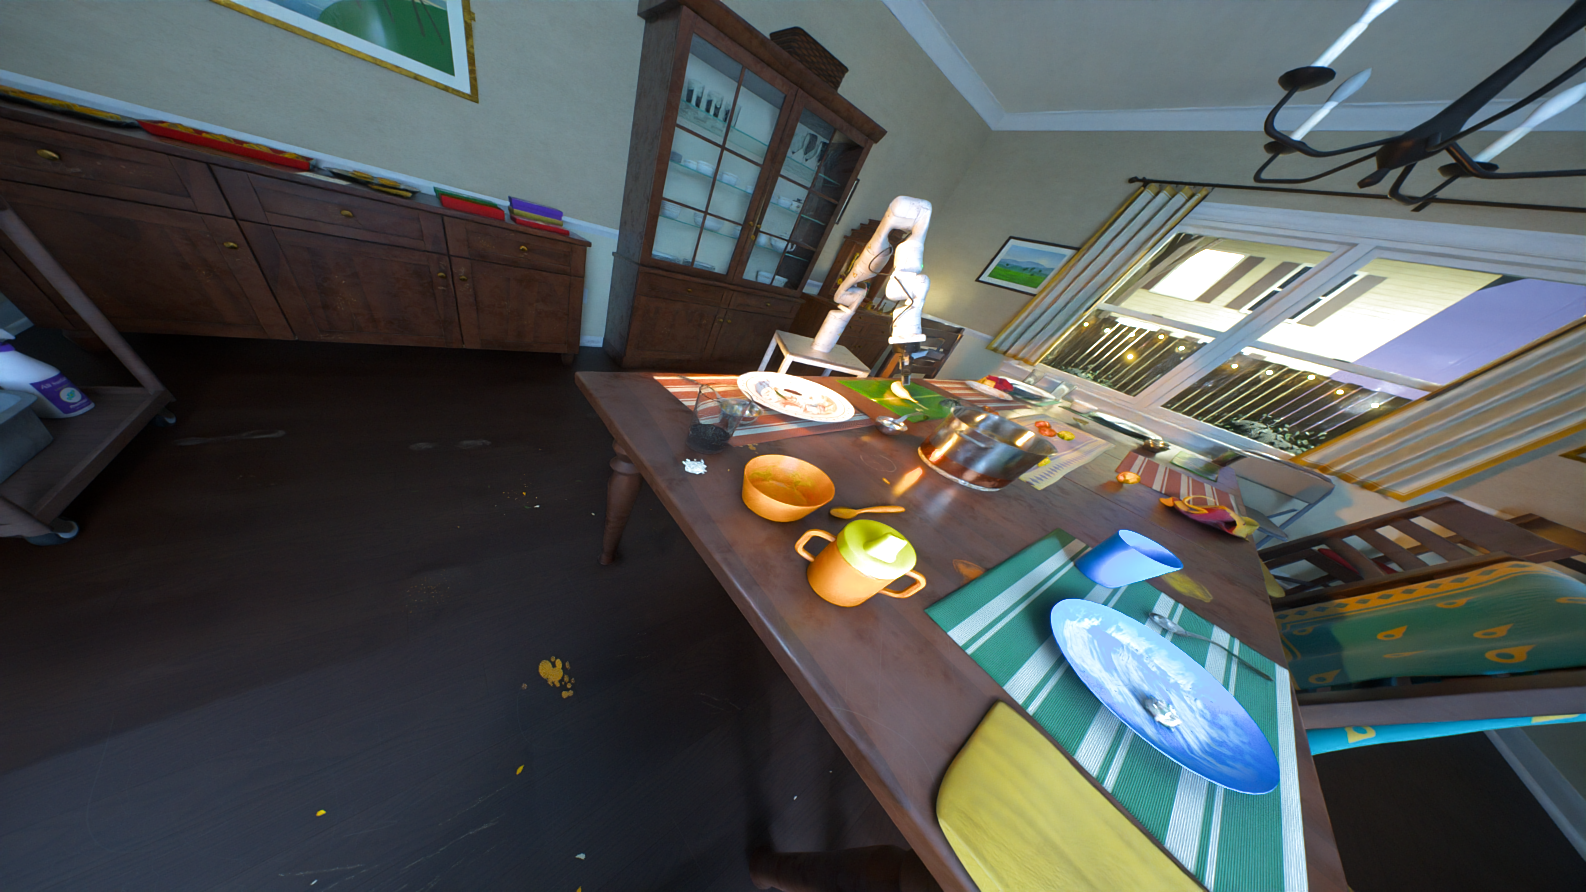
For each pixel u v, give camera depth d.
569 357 2.098
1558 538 1.494
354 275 1.390
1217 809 0.282
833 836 0.684
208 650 0.674
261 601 0.761
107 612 0.682
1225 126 2.059
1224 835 0.267
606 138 1.768
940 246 3.296
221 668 0.658
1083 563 0.522
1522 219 1.552
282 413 1.226
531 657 0.804
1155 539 0.696
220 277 1.232
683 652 0.902
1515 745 1.404
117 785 0.526
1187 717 0.348
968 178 3.046
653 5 1.407
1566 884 1.000
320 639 0.732
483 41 1.386
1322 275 1.932
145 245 1.113
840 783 0.758
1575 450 1.540
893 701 0.289
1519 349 1.636
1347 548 1.263
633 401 0.610
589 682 0.793
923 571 0.434
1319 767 1.115
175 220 1.103
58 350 1.201
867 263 1.181
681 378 0.753
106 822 0.499
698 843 0.630
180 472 0.954
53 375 0.853
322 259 1.318
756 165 1.865
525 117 1.585
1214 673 0.415
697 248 2.035
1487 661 0.449
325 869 0.512
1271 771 0.305
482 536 1.029
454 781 0.616
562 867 0.569
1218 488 1.179
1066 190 2.607
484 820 0.589
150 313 1.215
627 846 0.605
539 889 0.546
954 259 3.227
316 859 0.517
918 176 2.847
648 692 0.807
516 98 1.532
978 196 3.014
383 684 0.699
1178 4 1.535
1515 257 1.585
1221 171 2.102
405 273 1.459
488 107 1.513
